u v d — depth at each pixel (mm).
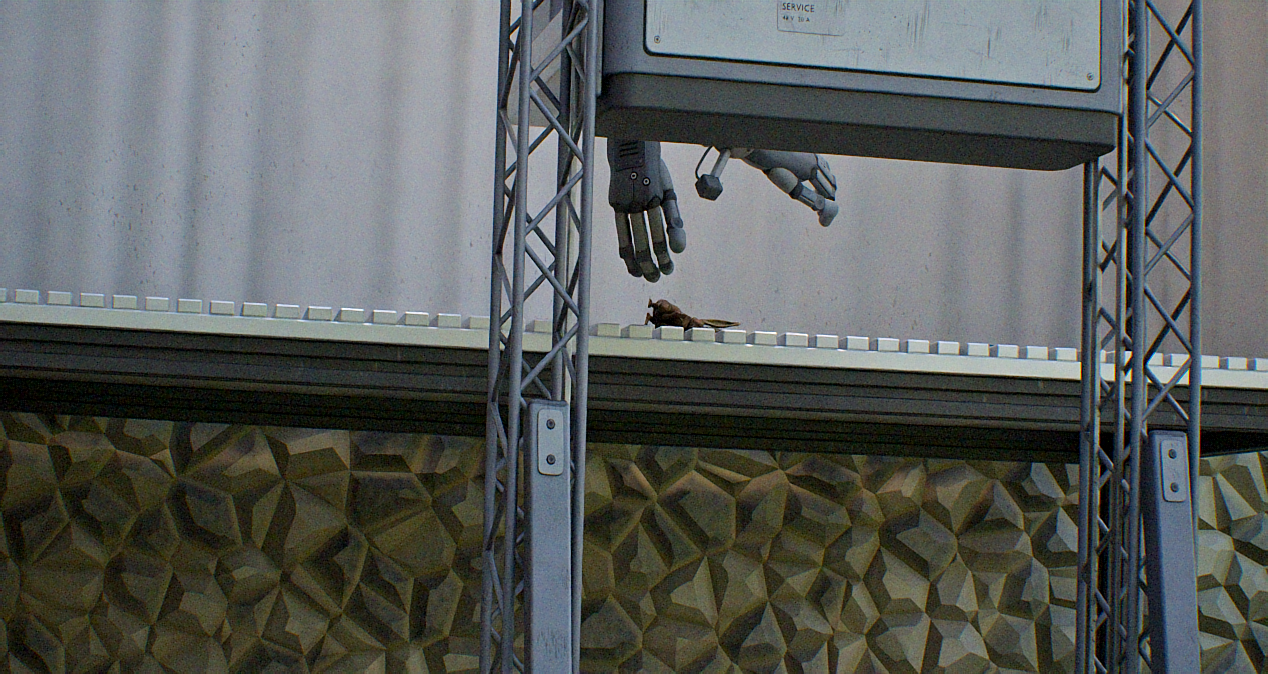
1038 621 3670
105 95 3444
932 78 2080
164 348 2568
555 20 2247
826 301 3587
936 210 3627
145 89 3458
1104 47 2113
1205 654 3709
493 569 2068
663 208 2639
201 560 3478
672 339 2644
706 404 2656
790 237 3601
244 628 3480
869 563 3634
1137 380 2103
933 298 3616
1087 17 2109
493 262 2119
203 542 3480
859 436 3536
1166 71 3571
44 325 2549
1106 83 2111
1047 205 3654
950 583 3652
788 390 2678
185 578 3472
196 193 3457
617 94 2039
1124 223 2141
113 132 3448
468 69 3534
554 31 2249
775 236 3590
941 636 3644
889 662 3628
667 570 3585
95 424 3467
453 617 3530
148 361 2563
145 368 2562
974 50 2087
